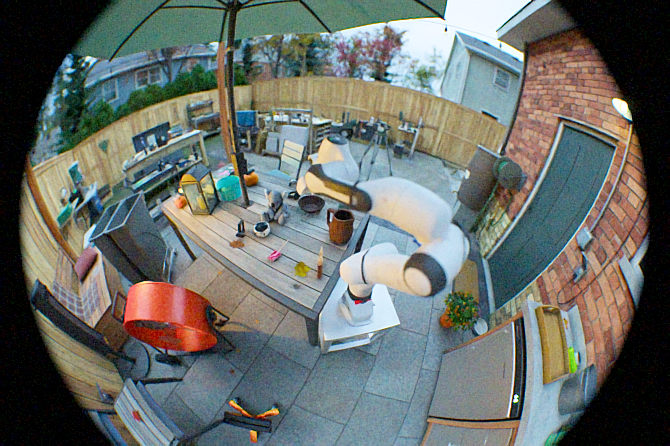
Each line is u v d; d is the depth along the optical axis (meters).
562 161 0.660
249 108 6.727
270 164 3.415
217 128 5.247
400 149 4.237
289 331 1.204
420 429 0.580
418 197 0.339
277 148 3.639
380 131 2.728
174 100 3.446
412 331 1.250
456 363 0.801
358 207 0.422
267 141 3.569
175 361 0.697
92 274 0.579
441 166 4.564
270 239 0.949
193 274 1.419
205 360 0.865
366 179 3.218
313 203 1.225
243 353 0.999
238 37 0.927
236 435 0.471
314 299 0.716
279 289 0.732
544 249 0.859
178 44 0.580
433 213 0.313
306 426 0.645
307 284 0.769
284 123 3.591
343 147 0.528
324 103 5.695
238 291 1.395
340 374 0.980
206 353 0.883
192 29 0.513
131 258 0.836
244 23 0.739
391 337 1.216
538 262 0.897
